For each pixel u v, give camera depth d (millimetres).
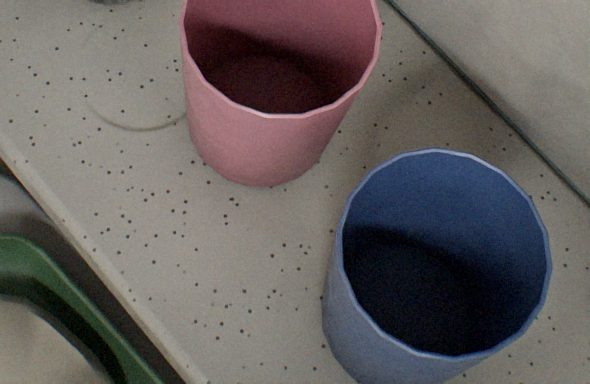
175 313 461
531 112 496
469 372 463
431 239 469
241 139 439
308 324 465
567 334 474
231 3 470
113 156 487
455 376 462
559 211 496
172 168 487
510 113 509
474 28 493
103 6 516
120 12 515
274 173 470
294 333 463
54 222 490
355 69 458
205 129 453
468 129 508
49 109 493
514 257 427
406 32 525
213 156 472
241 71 505
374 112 507
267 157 451
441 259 476
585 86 456
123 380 502
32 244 510
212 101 422
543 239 403
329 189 490
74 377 480
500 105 512
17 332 486
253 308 465
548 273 397
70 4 515
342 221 398
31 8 512
